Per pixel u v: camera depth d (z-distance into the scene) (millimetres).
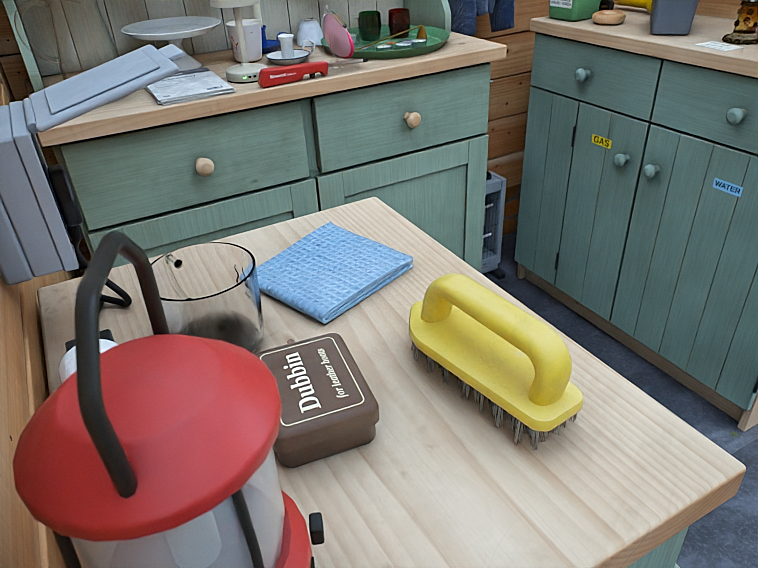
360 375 434
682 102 1429
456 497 386
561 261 1973
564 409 398
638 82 1518
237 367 241
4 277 474
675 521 375
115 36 1449
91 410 175
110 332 508
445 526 369
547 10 2050
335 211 745
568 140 1786
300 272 604
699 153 1429
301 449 403
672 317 1643
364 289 574
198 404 217
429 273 614
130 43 1471
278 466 413
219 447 212
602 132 1665
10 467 330
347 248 636
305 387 425
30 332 533
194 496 203
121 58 519
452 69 1477
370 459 415
